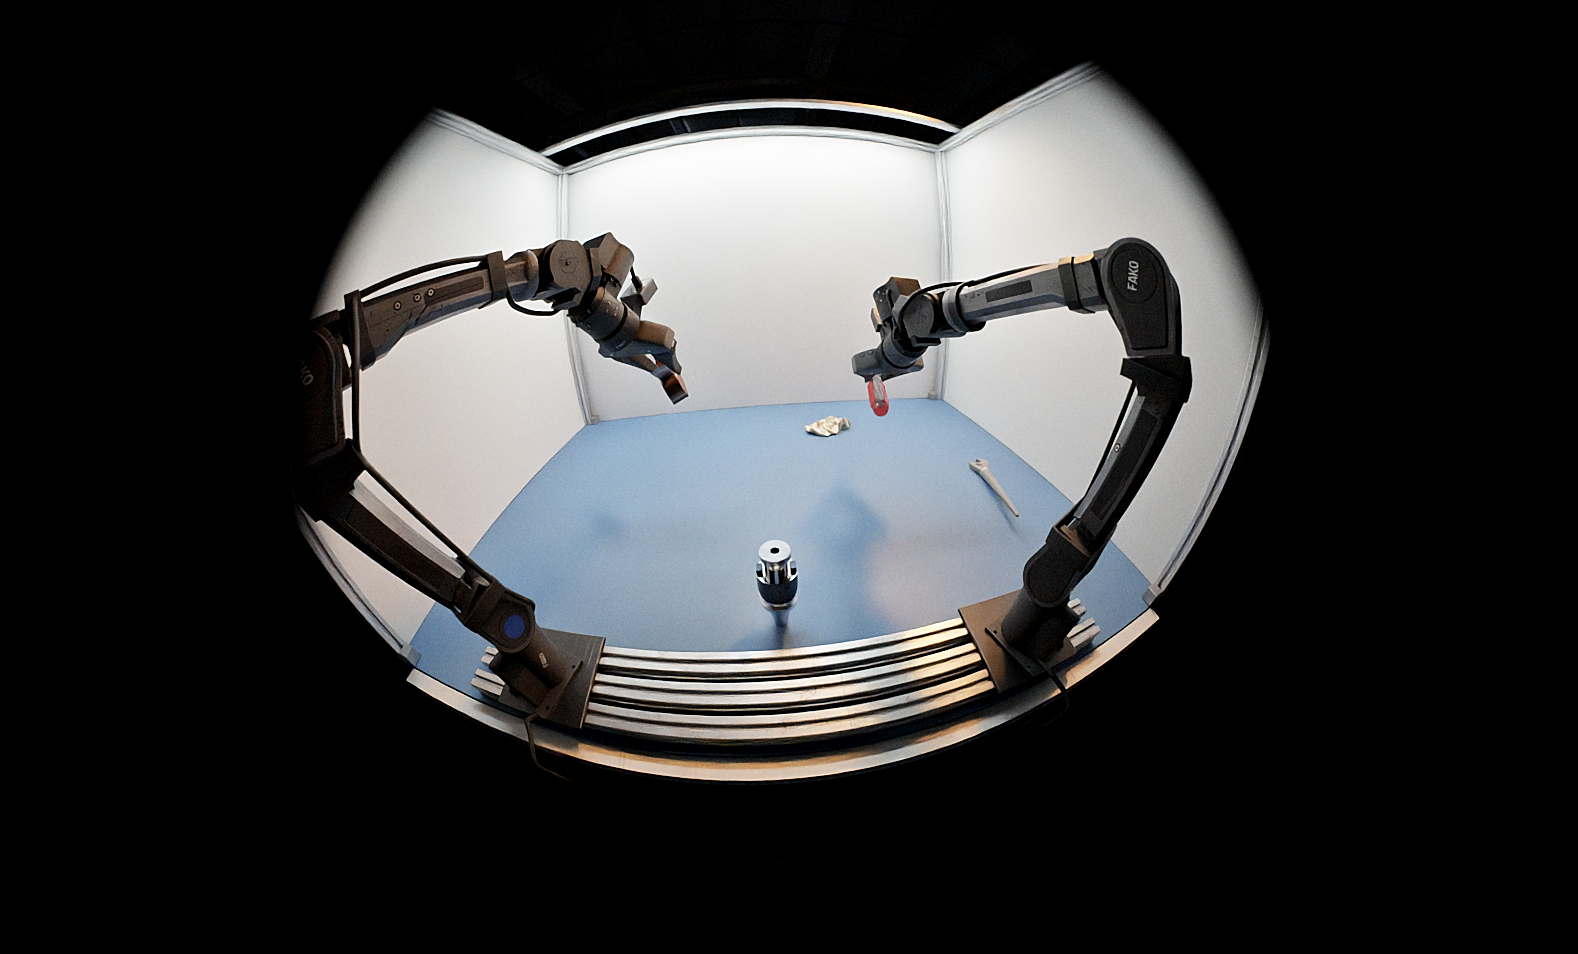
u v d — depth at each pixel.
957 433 0.951
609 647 0.344
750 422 1.075
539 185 0.621
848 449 0.882
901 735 0.268
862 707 0.282
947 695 0.281
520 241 0.626
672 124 4.428
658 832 0.477
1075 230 0.428
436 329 0.394
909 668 0.320
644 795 0.588
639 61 2.079
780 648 0.389
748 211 0.901
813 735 0.258
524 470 0.760
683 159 0.781
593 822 0.449
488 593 0.193
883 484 0.726
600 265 0.300
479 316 0.532
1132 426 0.166
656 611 0.439
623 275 0.352
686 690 0.304
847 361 1.166
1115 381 0.439
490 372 0.606
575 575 0.489
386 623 0.206
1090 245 0.404
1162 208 0.197
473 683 0.233
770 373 1.164
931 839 0.434
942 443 0.894
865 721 0.267
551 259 0.237
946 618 0.405
